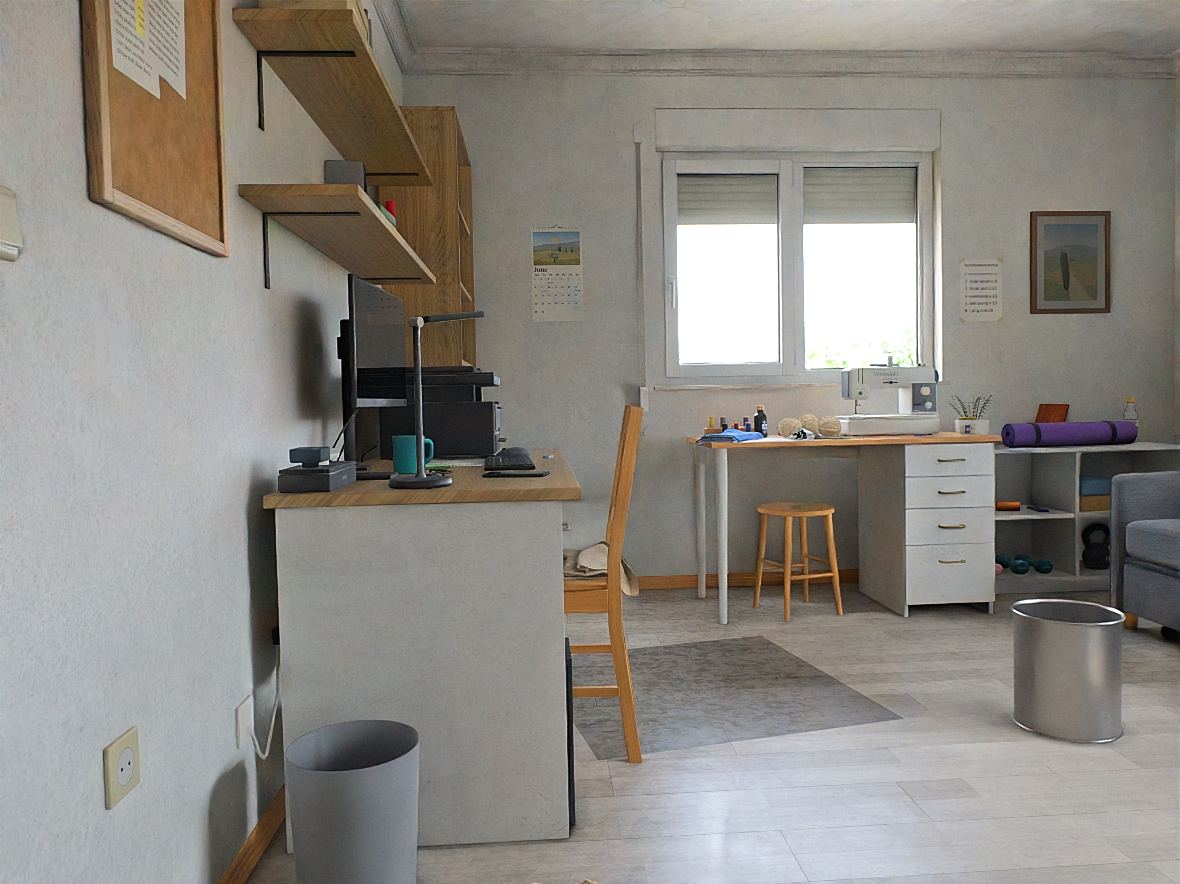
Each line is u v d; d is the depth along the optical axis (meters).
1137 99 4.195
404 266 2.642
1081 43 3.975
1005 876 1.612
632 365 4.074
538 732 1.772
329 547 1.729
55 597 1.042
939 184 4.160
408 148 2.588
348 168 2.119
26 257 0.999
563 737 1.776
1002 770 2.064
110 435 1.185
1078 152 4.184
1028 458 4.191
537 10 3.527
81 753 1.093
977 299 4.176
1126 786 1.968
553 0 3.442
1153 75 4.184
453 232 3.167
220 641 1.571
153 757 1.293
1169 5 3.599
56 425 1.053
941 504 3.475
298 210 1.858
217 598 1.562
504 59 3.935
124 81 1.216
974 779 2.019
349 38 1.804
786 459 4.142
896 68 4.081
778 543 4.155
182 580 1.411
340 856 1.471
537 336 4.038
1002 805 1.889
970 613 3.539
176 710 1.377
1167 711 2.420
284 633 1.729
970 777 2.030
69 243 1.092
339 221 1.977
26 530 0.987
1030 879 1.601
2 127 0.959
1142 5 3.594
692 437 3.881
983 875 1.617
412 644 1.747
